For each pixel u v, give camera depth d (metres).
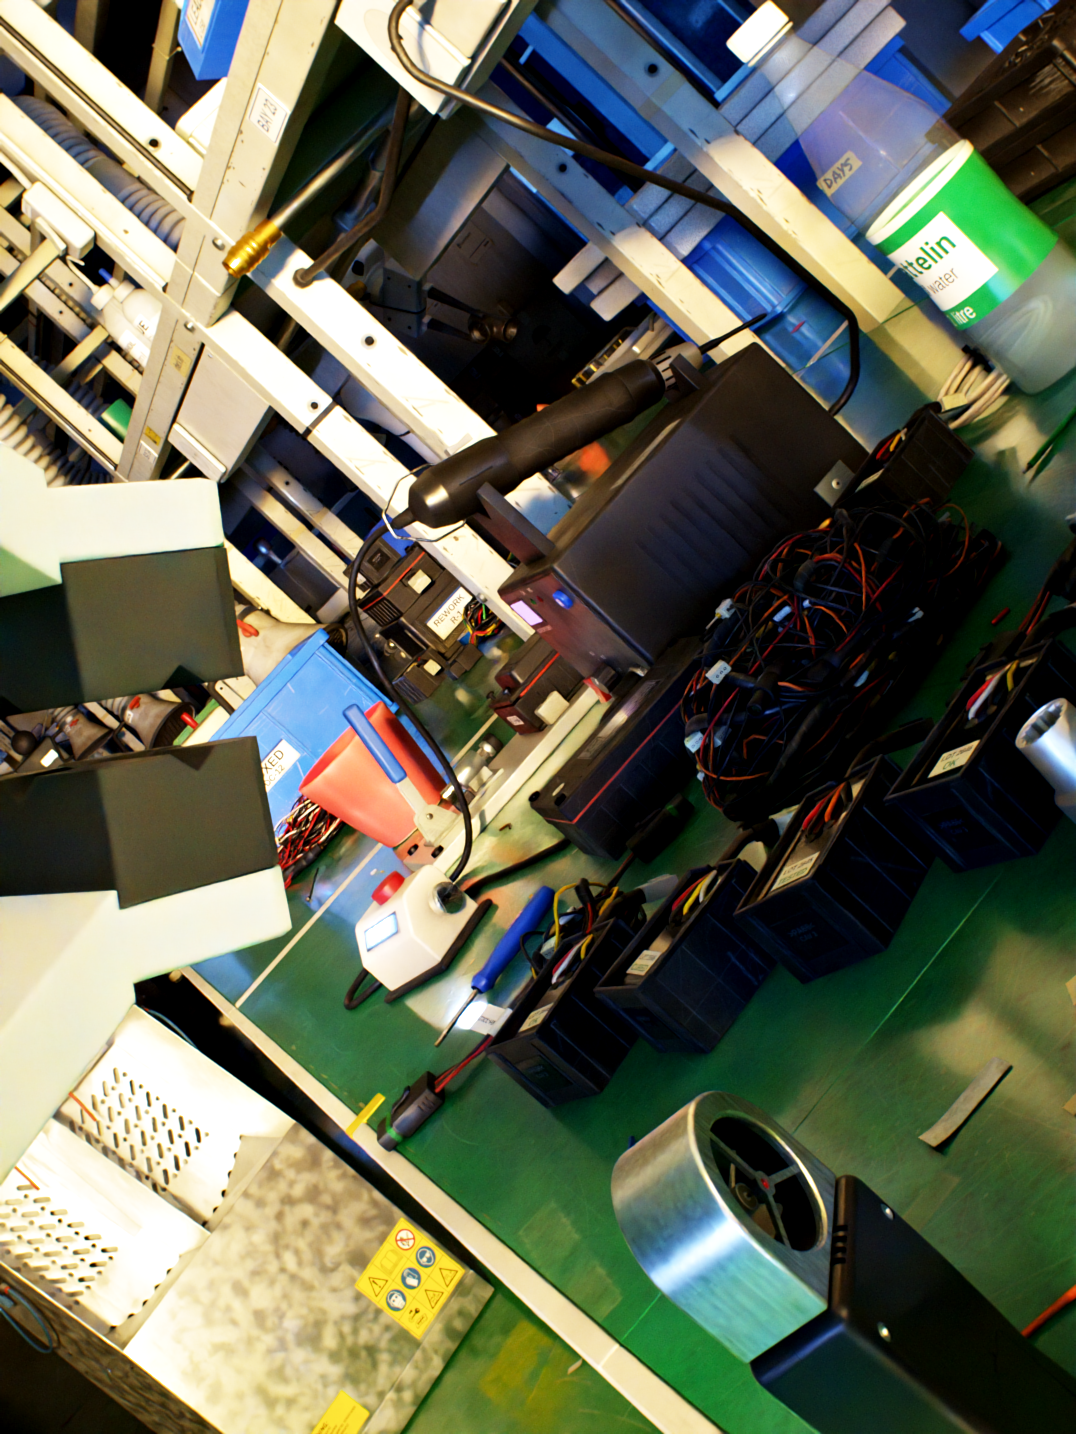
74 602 0.130
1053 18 1.616
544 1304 0.714
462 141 2.122
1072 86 1.481
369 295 3.464
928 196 1.089
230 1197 3.150
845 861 0.719
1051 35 1.528
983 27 1.979
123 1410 4.359
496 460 1.305
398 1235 3.099
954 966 0.657
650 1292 0.652
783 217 1.794
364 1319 3.026
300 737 2.501
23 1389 5.335
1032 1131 0.536
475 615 2.300
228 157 1.505
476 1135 0.936
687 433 1.281
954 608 0.932
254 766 0.142
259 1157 3.181
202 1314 2.910
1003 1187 0.526
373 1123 1.103
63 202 1.931
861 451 1.310
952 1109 0.581
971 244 1.098
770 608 0.921
